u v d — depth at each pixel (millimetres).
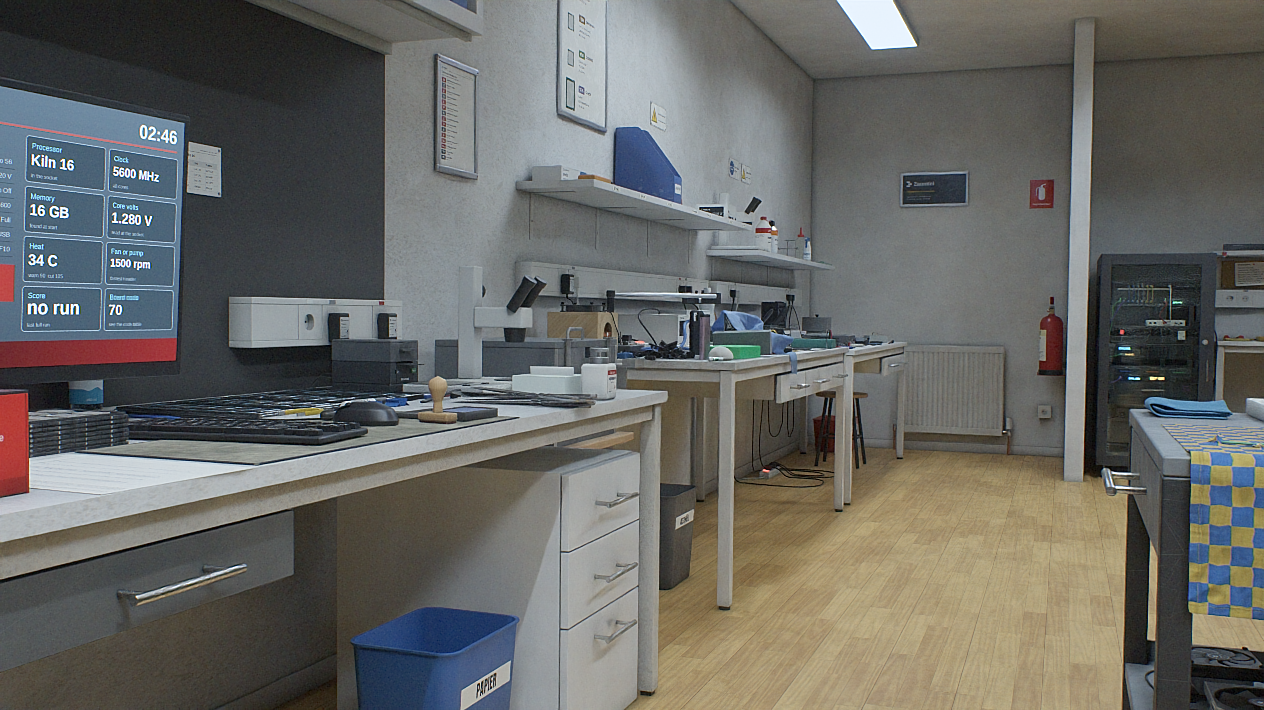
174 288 1920
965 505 5642
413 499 2473
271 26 2604
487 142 3601
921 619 3514
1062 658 3128
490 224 3632
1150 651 1639
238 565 1322
